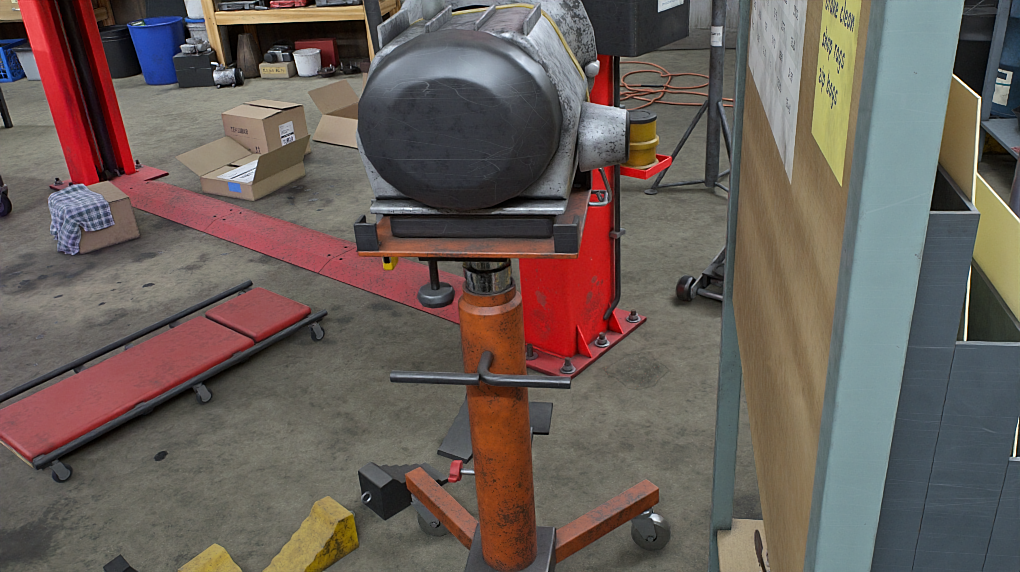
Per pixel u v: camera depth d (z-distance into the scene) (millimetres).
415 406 2631
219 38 6515
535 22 1297
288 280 3467
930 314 528
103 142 4643
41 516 2291
